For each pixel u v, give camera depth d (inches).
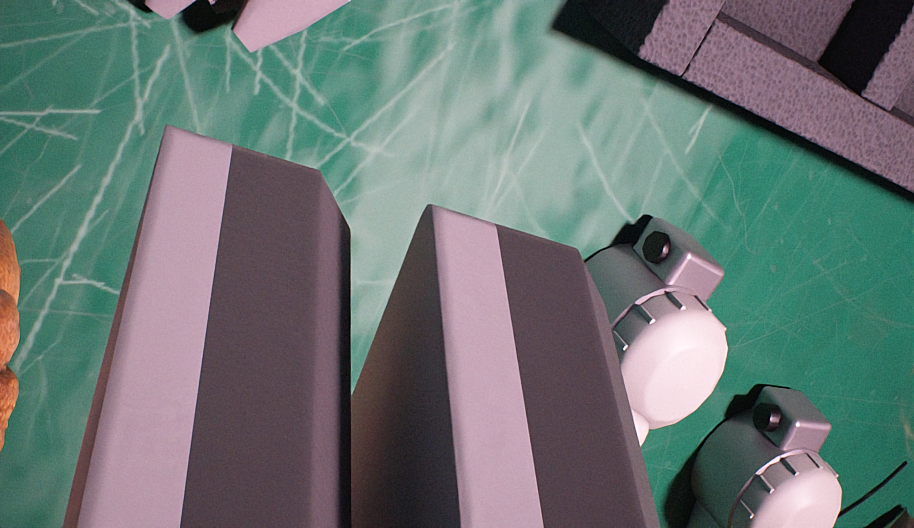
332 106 13.13
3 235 10.81
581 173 14.70
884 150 14.95
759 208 15.99
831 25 14.72
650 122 14.76
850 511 19.49
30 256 12.56
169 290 2.31
